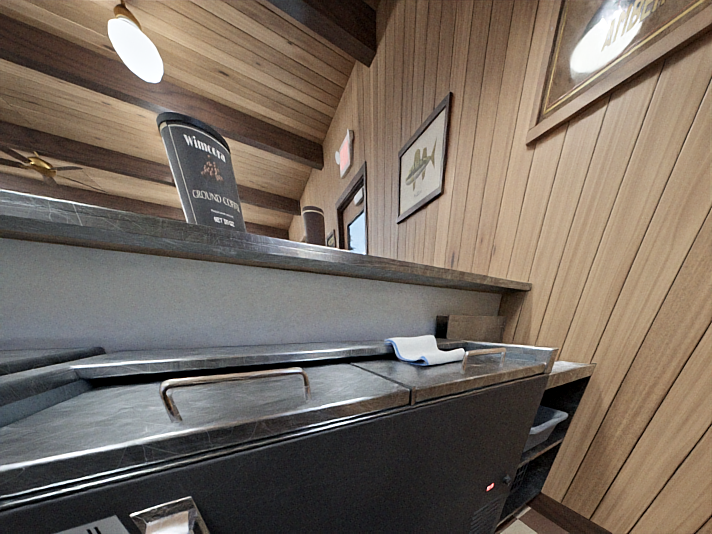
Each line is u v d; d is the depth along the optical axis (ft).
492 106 3.704
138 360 1.383
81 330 1.724
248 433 0.896
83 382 1.248
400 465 1.477
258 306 2.266
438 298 3.443
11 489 0.614
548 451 3.959
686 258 2.412
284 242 1.771
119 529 0.767
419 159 5.176
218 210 1.790
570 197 3.109
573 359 3.462
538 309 3.736
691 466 2.676
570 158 3.028
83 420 0.869
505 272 4.073
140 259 1.748
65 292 1.621
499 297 4.197
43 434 0.759
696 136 2.218
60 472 0.652
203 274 1.967
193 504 0.858
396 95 5.425
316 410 1.019
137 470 0.746
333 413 1.072
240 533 1.027
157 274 1.824
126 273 1.737
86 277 1.645
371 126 6.472
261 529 1.081
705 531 2.686
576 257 3.184
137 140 9.272
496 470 2.415
